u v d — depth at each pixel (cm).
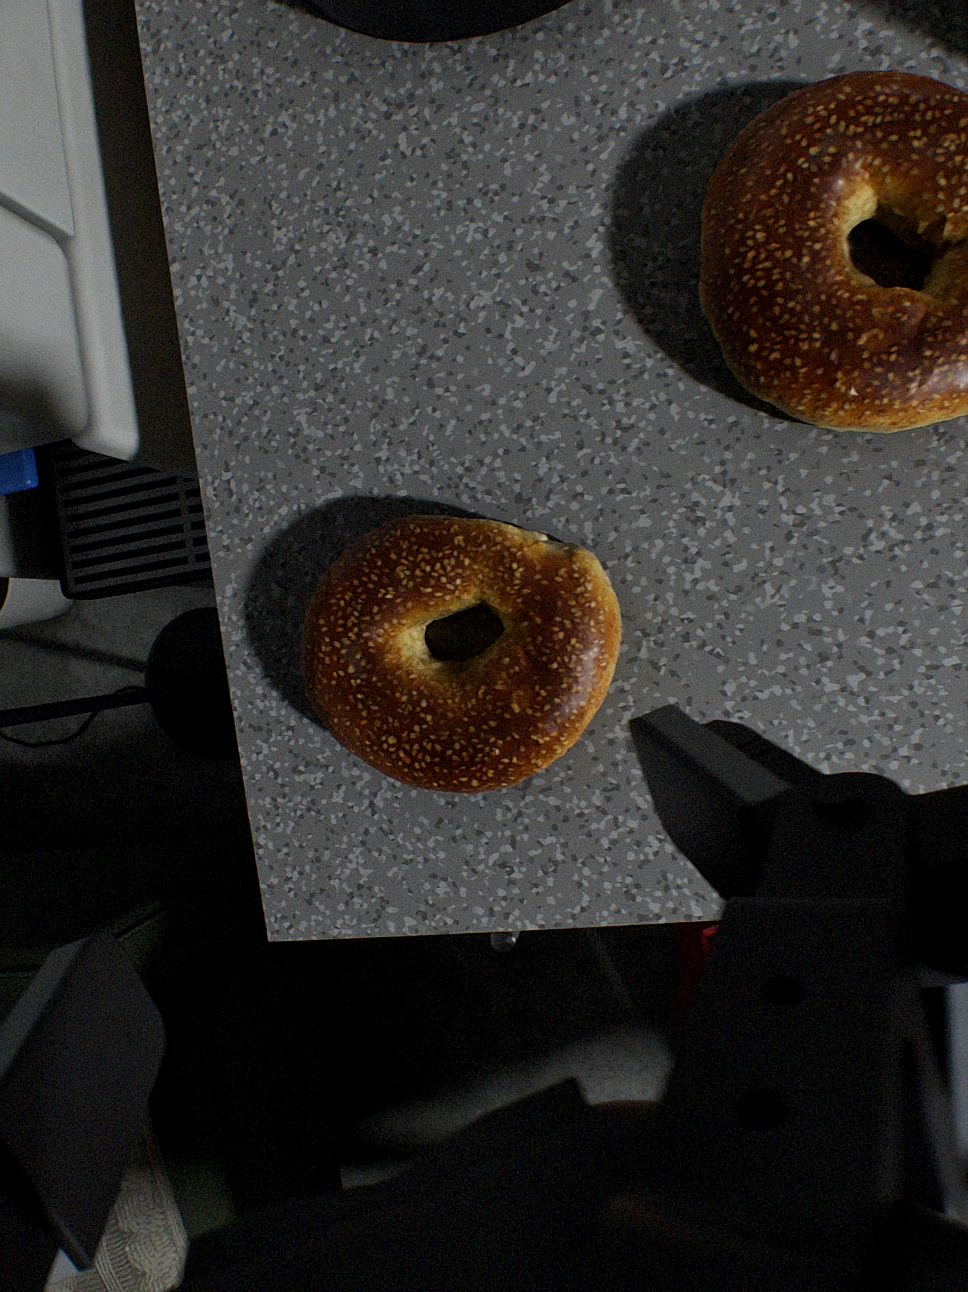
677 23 24.2
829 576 24.0
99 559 67.1
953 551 23.1
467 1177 5.1
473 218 26.0
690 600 25.0
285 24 27.2
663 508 25.0
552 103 25.2
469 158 25.9
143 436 33.8
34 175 29.2
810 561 24.1
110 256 33.1
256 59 27.5
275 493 28.1
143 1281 76.5
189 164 28.3
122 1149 9.3
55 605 131.1
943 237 21.2
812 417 22.6
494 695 23.9
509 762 24.0
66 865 106.3
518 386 25.9
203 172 28.2
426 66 26.1
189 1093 85.6
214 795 131.1
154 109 28.5
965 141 20.1
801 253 21.0
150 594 132.2
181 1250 78.9
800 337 21.3
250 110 27.6
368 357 27.0
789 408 22.8
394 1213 5.0
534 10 24.7
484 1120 5.6
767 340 21.7
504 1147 5.3
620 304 25.0
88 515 67.2
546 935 119.1
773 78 23.6
